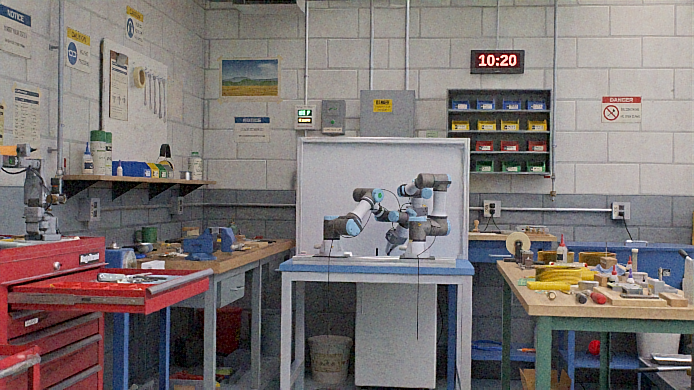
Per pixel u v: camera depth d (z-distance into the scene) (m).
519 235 4.000
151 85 4.669
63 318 2.585
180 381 4.069
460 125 5.404
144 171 4.089
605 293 2.620
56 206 3.626
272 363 5.082
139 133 4.499
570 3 5.506
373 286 5.137
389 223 5.002
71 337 2.642
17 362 2.057
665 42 5.440
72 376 2.654
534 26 5.531
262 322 5.360
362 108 5.558
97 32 4.019
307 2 5.678
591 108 5.493
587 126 5.496
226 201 5.766
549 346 2.495
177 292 2.473
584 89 5.498
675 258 4.929
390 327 5.126
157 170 4.272
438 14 5.601
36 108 3.433
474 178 5.577
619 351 5.477
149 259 3.624
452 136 5.586
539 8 5.527
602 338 4.014
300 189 5.014
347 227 4.365
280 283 5.725
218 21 5.769
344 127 5.614
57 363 2.549
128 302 2.224
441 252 4.979
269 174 5.731
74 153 3.793
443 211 4.490
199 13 5.654
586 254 3.840
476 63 5.526
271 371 4.857
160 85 4.815
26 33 3.340
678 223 5.433
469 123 5.574
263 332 5.399
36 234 2.609
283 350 4.456
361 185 5.015
